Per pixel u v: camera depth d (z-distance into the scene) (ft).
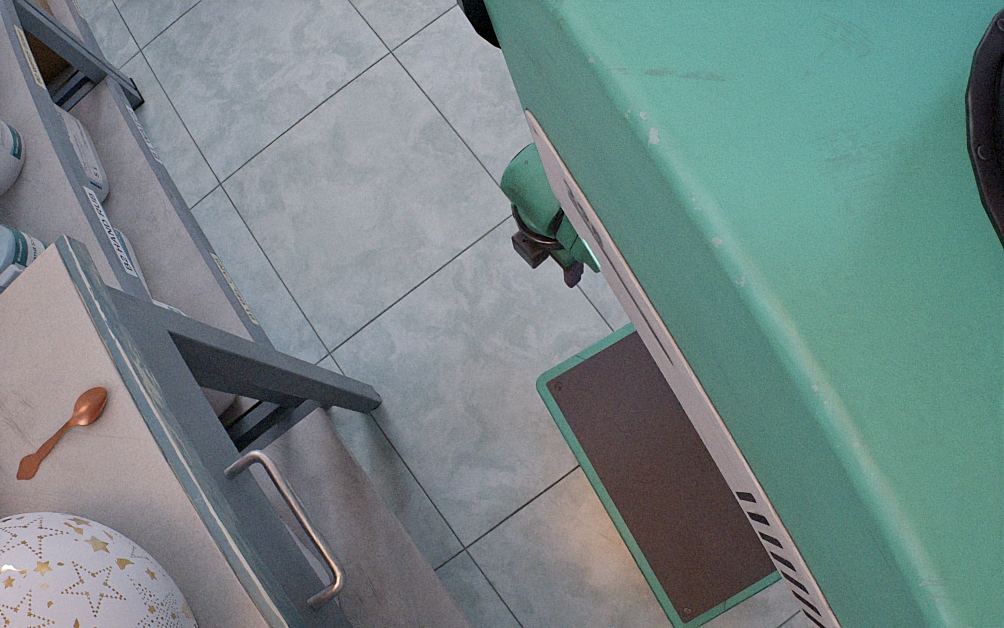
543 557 4.496
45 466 1.949
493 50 5.061
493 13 0.679
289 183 5.096
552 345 4.693
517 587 4.486
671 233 0.500
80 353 1.986
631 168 0.503
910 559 0.375
